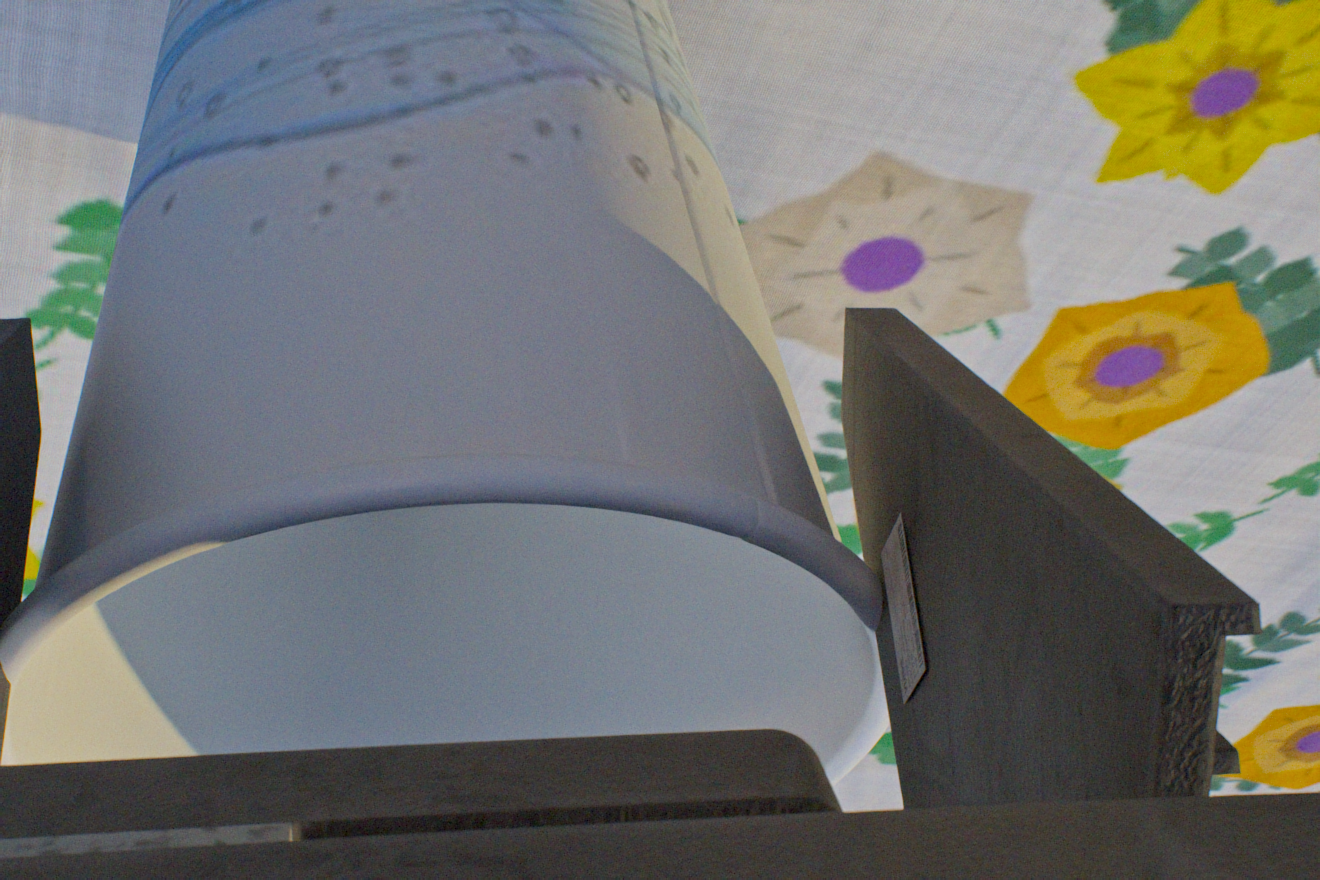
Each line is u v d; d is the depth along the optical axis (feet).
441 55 0.518
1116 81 0.740
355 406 0.428
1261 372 0.930
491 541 0.671
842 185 0.773
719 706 0.604
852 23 0.697
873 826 0.222
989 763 0.379
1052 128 0.759
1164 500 1.027
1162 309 0.875
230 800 0.252
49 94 0.682
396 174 0.482
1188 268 0.850
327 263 0.462
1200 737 0.288
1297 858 0.217
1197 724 0.287
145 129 0.573
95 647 0.551
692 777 0.260
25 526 0.468
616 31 0.565
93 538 0.441
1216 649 0.284
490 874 0.210
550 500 0.407
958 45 0.713
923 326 0.864
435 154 0.488
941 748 0.416
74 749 0.531
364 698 0.632
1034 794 0.350
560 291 0.462
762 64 0.709
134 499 0.437
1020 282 0.844
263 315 0.456
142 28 0.660
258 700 0.610
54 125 0.695
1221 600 0.283
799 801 0.254
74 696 0.534
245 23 0.548
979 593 0.382
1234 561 1.097
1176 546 0.308
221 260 0.478
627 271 0.480
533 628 0.652
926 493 0.423
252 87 0.524
